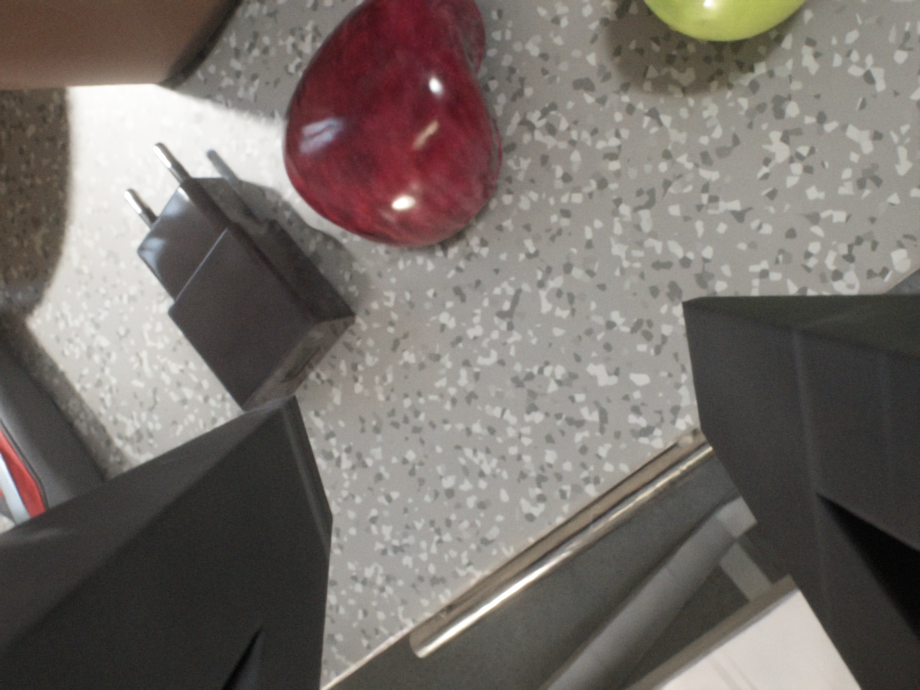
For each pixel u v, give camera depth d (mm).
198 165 290
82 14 232
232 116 281
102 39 244
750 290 220
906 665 50
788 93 210
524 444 252
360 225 240
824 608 59
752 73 213
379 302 267
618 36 226
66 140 314
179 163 279
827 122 207
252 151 280
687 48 219
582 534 368
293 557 64
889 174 203
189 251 270
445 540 268
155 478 54
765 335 57
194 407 304
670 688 379
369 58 220
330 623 291
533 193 241
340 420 279
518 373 250
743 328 60
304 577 65
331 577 288
